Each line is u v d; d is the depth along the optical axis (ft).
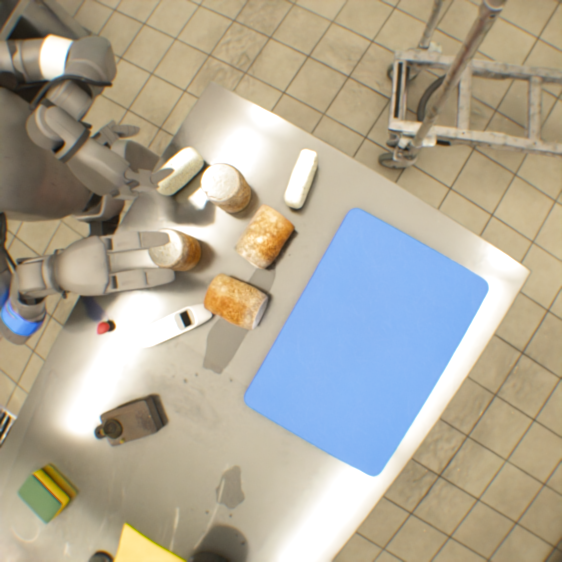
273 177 2.373
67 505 2.492
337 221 2.319
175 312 2.284
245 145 2.401
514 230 4.959
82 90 1.719
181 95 5.589
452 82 2.832
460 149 5.076
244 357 2.364
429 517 4.980
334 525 2.266
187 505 2.384
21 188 2.027
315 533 2.279
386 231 2.234
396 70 4.336
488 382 4.947
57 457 2.509
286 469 2.313
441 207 5.091
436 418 2.214
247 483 2.340
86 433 2.484
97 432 2.474
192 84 5.573
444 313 2.180
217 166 2.102
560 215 4.882
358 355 2.234
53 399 2.522
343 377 2.240
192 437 2.391
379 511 5.068
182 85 5.593
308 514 2.288
